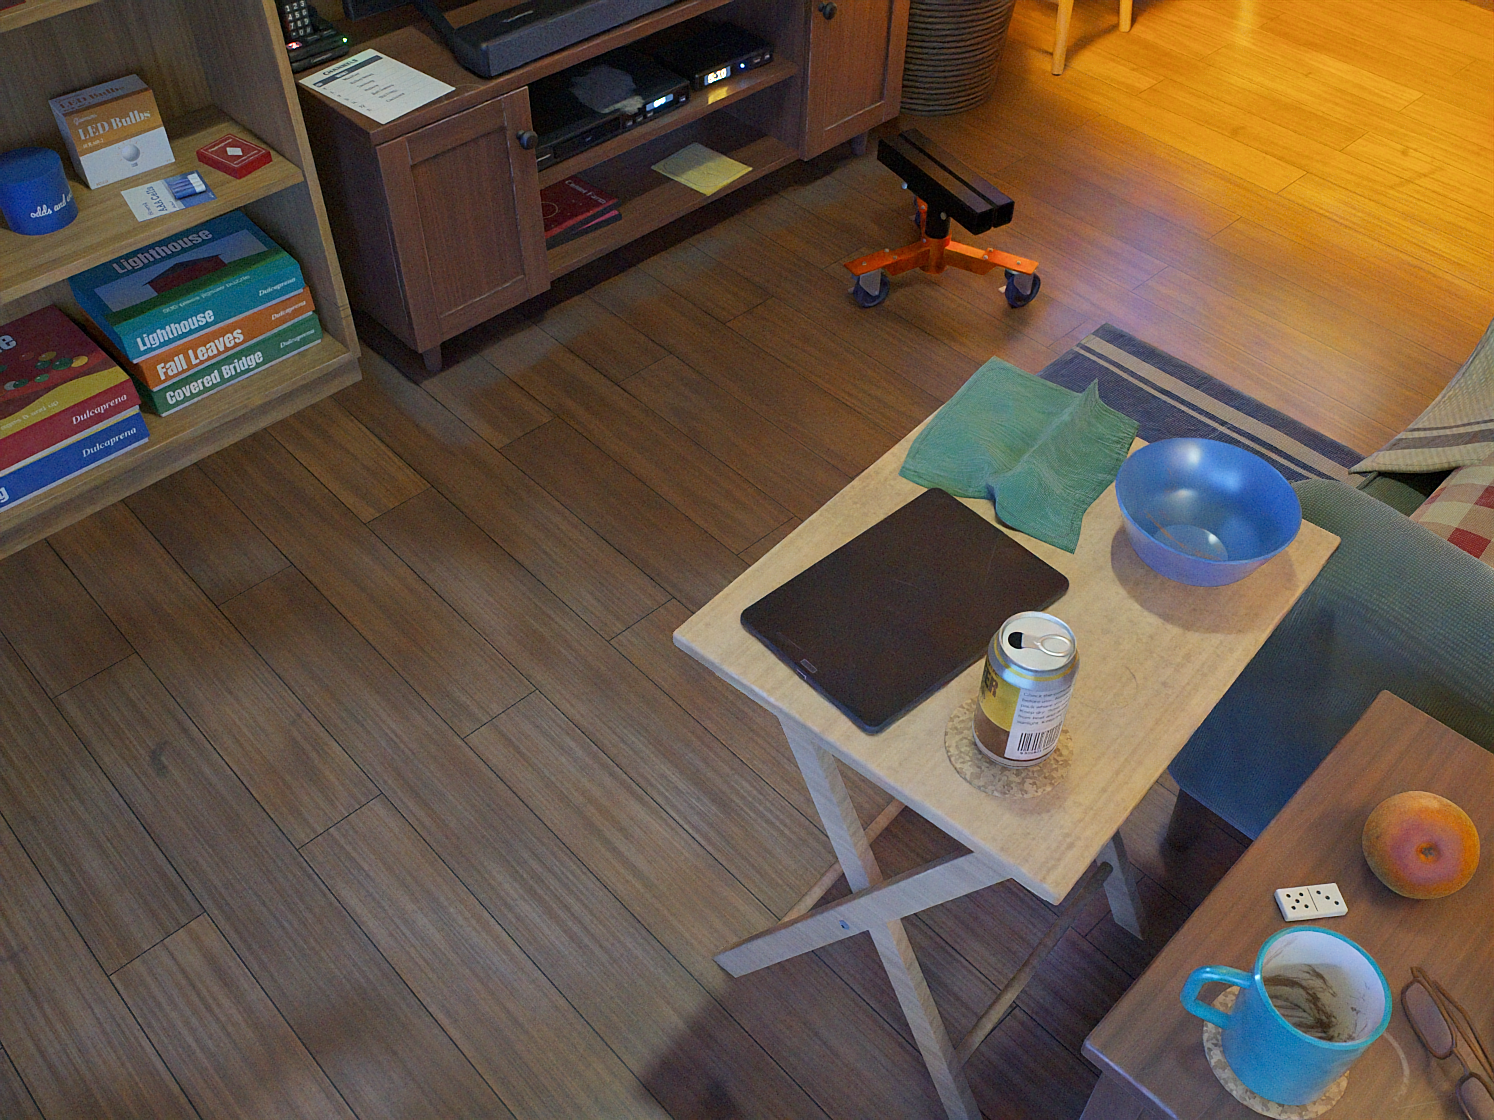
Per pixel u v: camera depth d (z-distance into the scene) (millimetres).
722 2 2311
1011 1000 1486
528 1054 1542
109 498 2141
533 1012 1576
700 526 2125
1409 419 2315
